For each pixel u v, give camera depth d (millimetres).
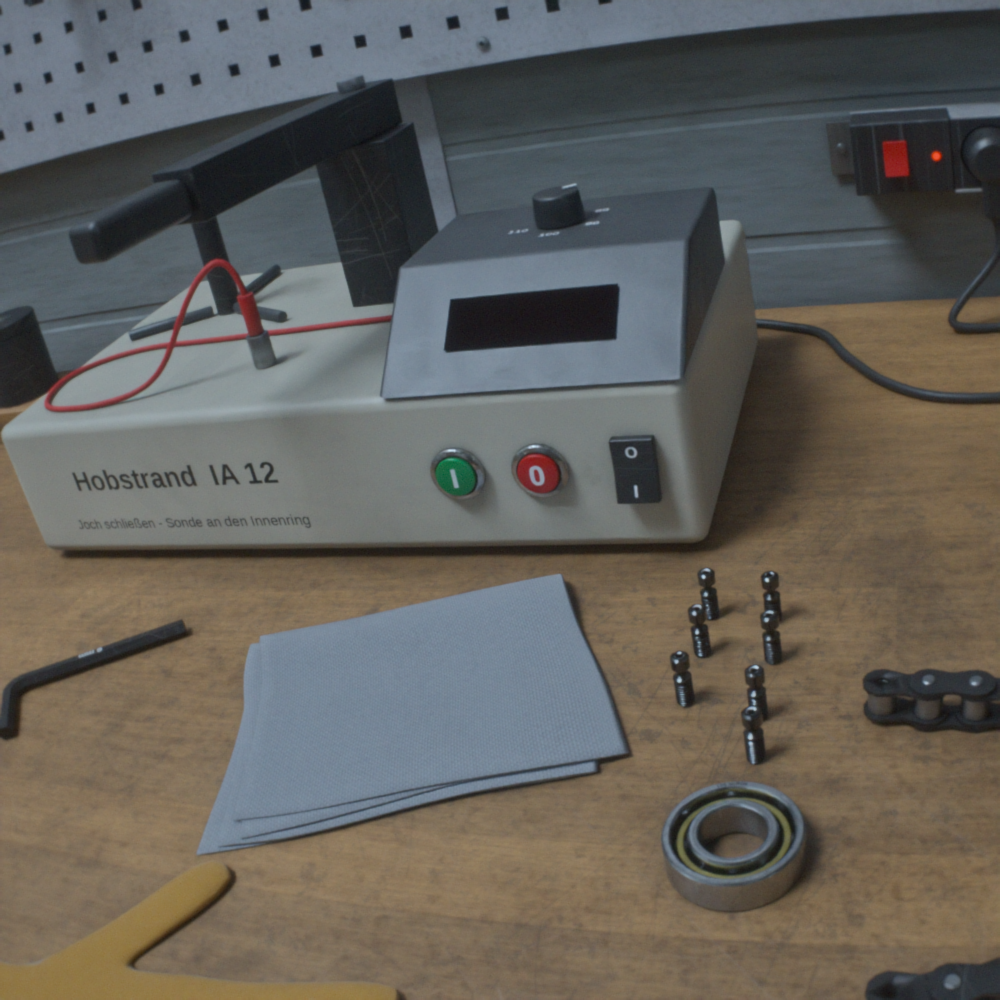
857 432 663
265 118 900
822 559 557
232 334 736
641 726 477
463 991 371
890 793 412
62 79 893
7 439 678
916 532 560
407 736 491
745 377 714
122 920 419
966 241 796
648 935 378
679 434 548
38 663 613
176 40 849
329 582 631
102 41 865
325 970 389
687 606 546
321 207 929
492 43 788
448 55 801
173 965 401
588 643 536
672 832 403
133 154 950
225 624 613
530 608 550
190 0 828
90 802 496
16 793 510
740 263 716
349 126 656
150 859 456
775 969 354
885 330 784
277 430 613
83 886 446
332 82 836
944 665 468
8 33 883
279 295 794
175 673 579
